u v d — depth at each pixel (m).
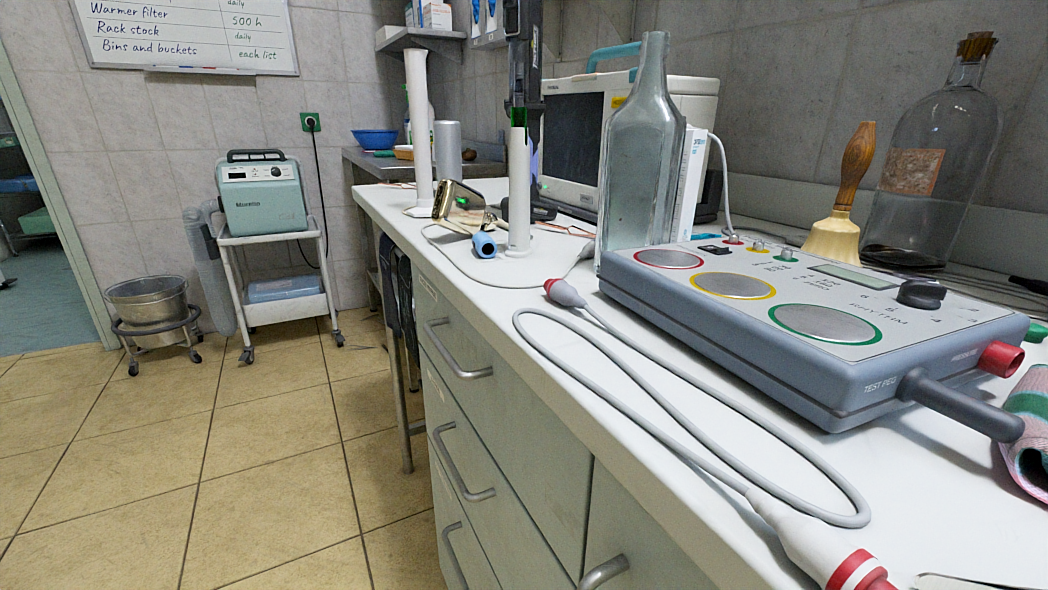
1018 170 0.502
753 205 0.779
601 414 0.265
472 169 1.587
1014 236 0.502
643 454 0.234
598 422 0.263
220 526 1.236
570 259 0.548
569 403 0.291
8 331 2.304
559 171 0.813
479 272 0.499
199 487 1.365
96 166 1.888
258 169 1.870
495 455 0.502
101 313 2.066
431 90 2.260
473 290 0.448
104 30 1.746
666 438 0.238
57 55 1.723
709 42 0.819
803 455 0.234
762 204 0.764
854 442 0.244
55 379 1.899
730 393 0.286
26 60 1.691
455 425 0.640
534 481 0.413
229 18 1.902
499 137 1.646
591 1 1.084
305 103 2.152
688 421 0.252
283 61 2.040
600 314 0.397
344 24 2.111
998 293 0.457
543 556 0.426
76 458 1.470
